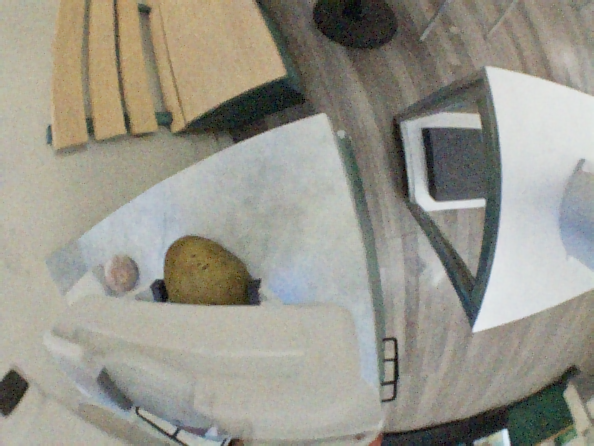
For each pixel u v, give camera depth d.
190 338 0.101
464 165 0.618
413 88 0.758
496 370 1.112
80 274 0.340
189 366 0.086
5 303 0.154
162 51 0.578
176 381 0.068
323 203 0.167
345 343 0.095
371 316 0.191
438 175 0.673
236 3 0.448
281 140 0.158
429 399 1.462
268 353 0.094
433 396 1.431
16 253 0.204
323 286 0.194
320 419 0.063
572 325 0.615
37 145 0.252
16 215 0.210
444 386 1.345
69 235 0.349
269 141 0.161
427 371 1.325
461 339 1.133
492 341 1.046
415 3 0.521
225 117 0.796
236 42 0.518
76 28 0.218
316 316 0.116
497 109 0.149
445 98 0.298
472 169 0.610
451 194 0.678
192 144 0.833
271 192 0.176
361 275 0.179
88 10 0.251
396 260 1.100
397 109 0.829
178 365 0.085
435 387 1.376
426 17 0.544
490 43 0.448
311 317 0.115
